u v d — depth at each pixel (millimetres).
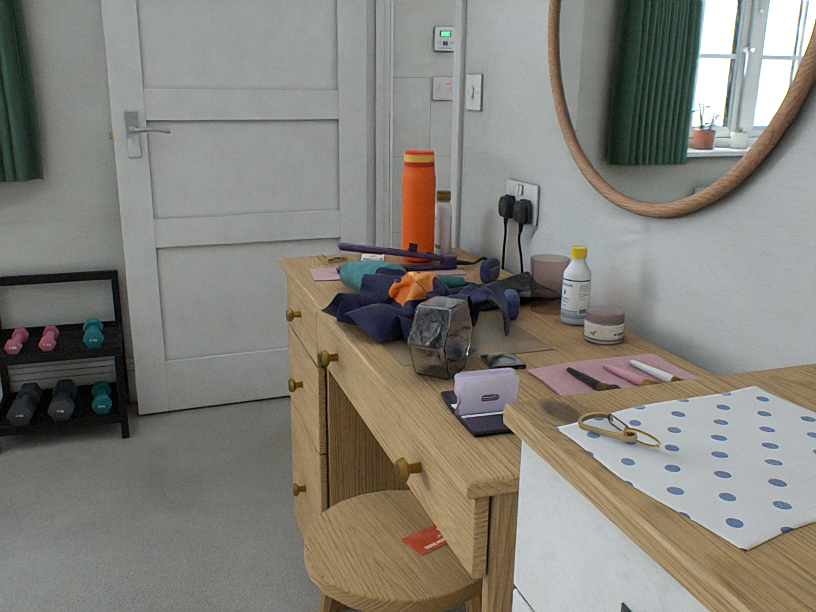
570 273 1328
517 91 1681
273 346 2915
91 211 2719
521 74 1657
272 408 2877
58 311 2774
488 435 917
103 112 2647
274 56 2639
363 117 2789
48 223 2686
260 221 2759
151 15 2474
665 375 1071
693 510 527
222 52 2577
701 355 1181
